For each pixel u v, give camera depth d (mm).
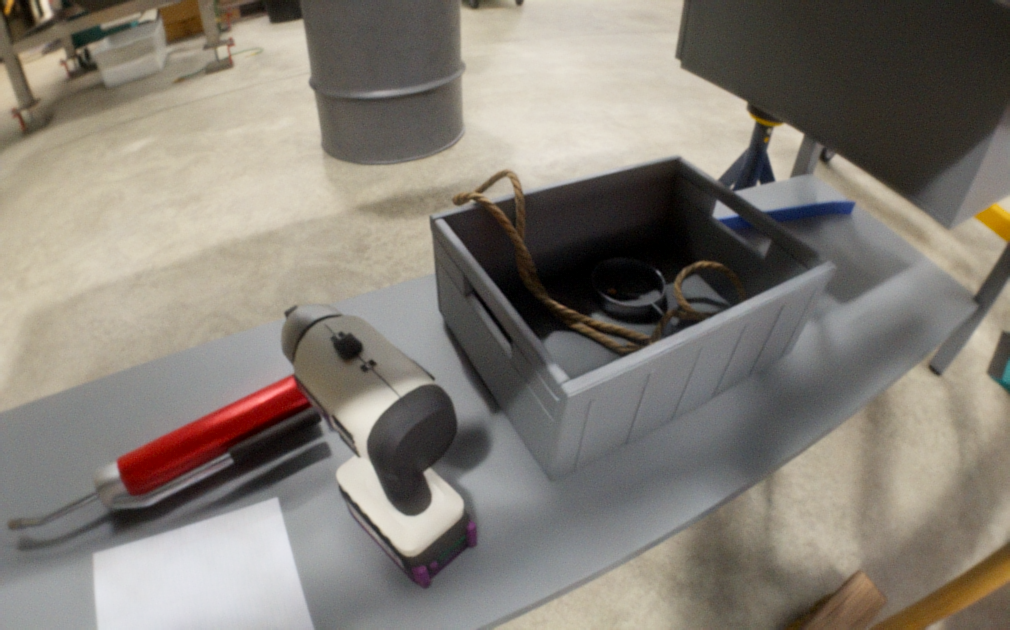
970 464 758
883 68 481
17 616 383
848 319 753
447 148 1551
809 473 774
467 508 536
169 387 636
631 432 556
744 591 641
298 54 2386
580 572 486
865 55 495
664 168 755
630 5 3353
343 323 367
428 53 1317
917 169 486
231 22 3130
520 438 601
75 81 2519
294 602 451
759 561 672
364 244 1200
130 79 2319
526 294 763
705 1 684
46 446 548
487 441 598
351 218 1279
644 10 3250
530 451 571
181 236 1232
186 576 456
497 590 472
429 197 1350
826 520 711
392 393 323
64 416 586
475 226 657
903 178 507
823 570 652
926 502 714
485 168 1467
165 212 1320
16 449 538
